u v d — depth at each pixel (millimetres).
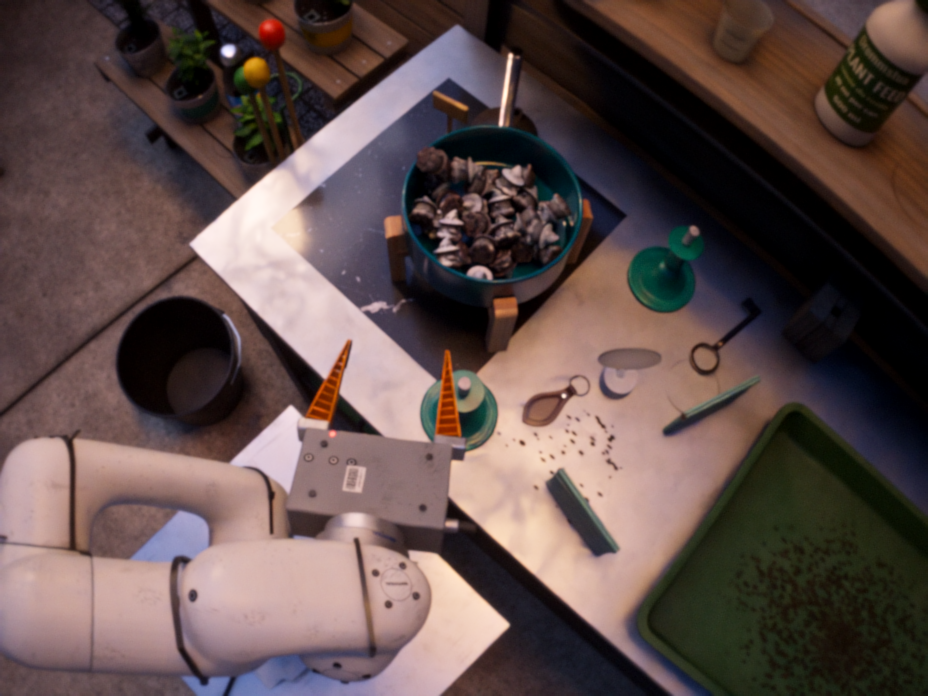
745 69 704
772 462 953
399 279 1015
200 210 2004
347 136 1097
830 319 928
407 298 1012
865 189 663
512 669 1642
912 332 930
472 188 903
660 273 997
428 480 601
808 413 919
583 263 1042
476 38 1173
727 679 854
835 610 885
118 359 1589
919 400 1251
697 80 695
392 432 951
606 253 1049
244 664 433
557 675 1640
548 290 1025
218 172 1524
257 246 1031
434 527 571
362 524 555
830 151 675
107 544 1690
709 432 968
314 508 572
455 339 995
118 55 1631
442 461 615
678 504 934
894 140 688
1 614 382
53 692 1552
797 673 857
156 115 1571
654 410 975
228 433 1801
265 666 767
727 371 998
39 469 488
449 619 865
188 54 1407
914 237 648
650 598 835
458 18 1485
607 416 970
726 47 713
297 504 572
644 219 1071
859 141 667
